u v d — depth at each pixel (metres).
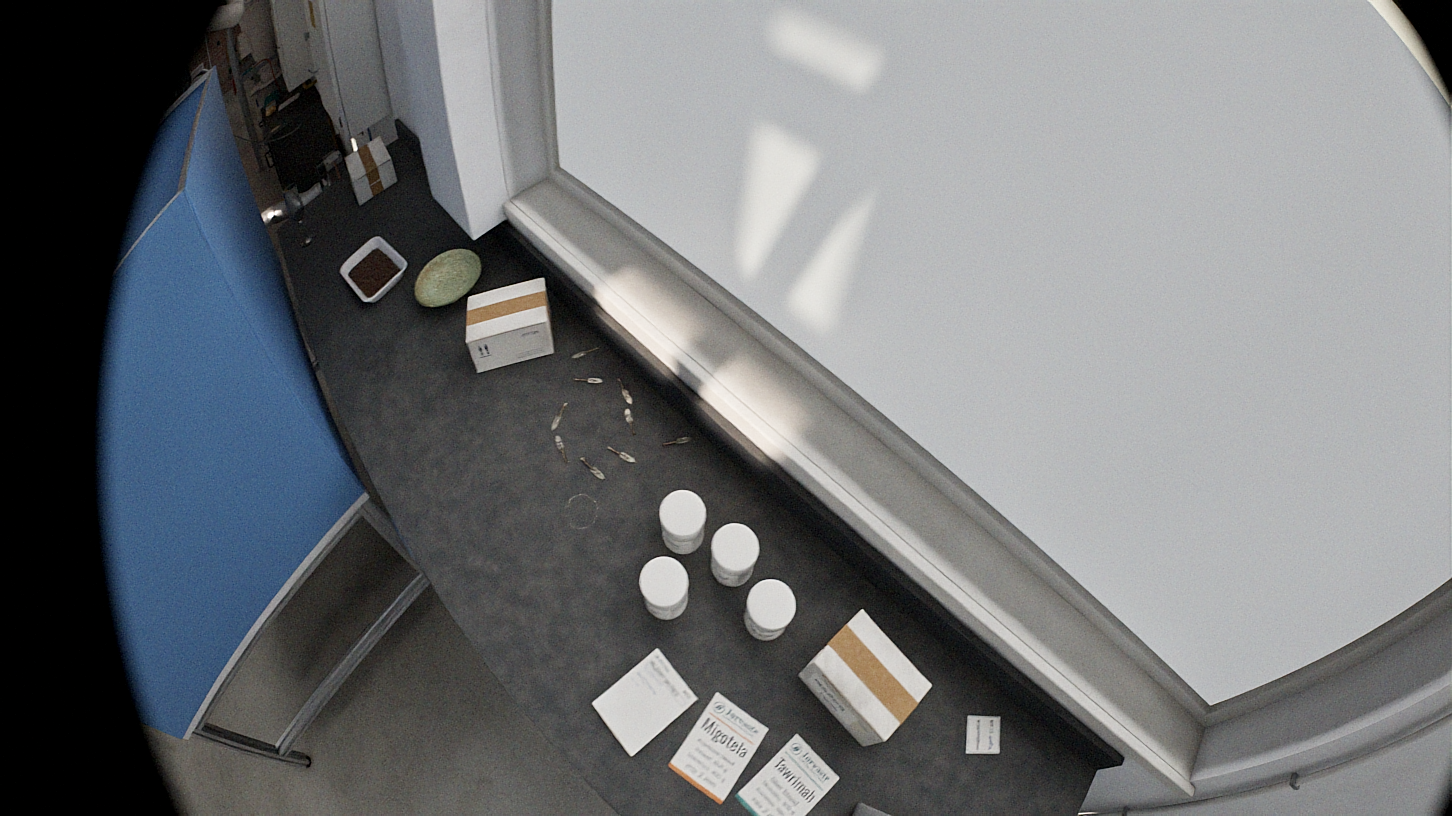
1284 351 0.442
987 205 0.616
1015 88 0.498
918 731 0.905
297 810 1.009
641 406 1.110
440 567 0.852
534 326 1.041
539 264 1.160
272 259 1.066
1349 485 0.436
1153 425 0.629
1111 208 0.512
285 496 0.774
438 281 1.133
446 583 0.842
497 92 0.893
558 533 0.945
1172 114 0.399
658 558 0.881
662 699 0.841
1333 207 0.315
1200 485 0.620
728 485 1.067
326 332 1.010
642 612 0.913
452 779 1.326
